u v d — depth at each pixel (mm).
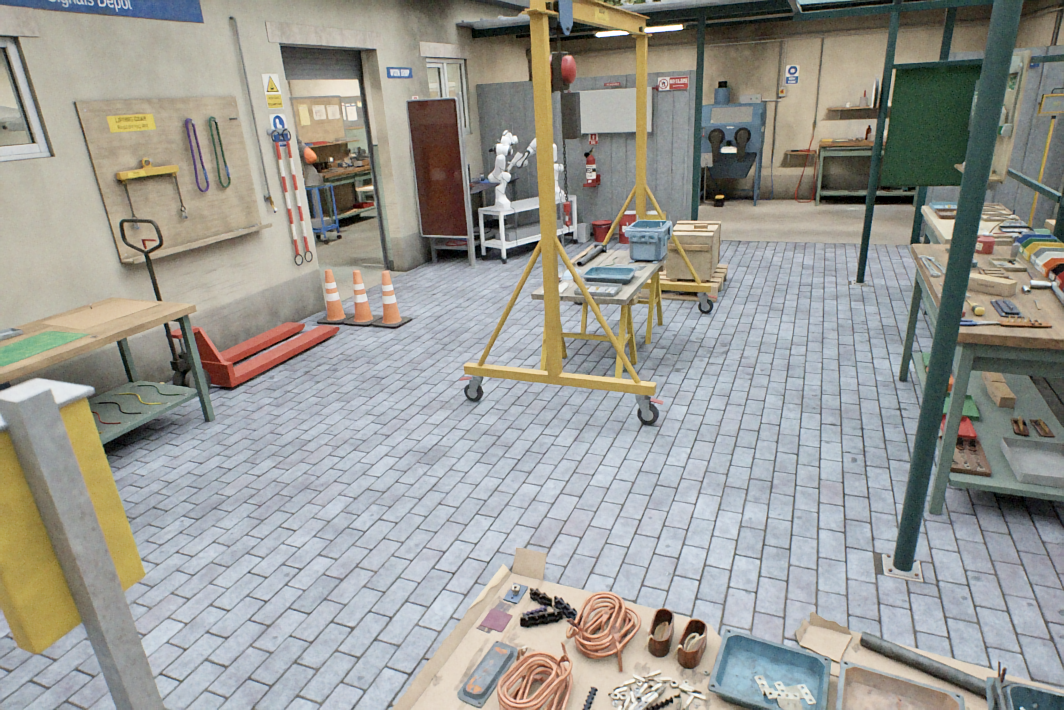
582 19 3716
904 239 7708
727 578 2601
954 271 2139
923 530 2806
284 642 2414
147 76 4476
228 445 3867
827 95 9970
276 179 5629
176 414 4315
